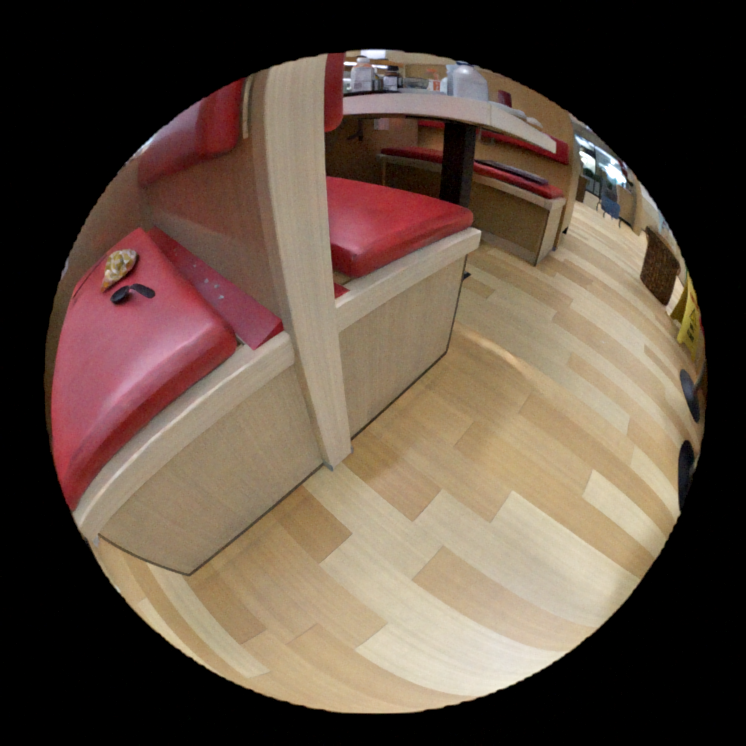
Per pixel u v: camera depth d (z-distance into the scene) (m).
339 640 0.389
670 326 1.097
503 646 0.349
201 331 0.276
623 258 1.660
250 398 0.362
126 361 0.250
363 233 0.409
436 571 0.487
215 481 0.383
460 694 0.251
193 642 0.301
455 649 0.365
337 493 0.594
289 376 0.399
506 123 0.390
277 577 0.470
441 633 0.396
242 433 0.382
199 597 0.406
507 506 0.566
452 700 0.231
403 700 0.261
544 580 0.442
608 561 0.425
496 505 0.569
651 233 1.038
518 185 1.000
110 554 0.383
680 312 1.032
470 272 1.144
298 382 0.421
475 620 0.408
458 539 0.528
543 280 1.157
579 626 0.314
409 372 0.710
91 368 0.246
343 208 0.492
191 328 0.279
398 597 0.454
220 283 0.406
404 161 1.289
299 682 0.295
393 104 0.435
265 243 0.266
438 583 0.470
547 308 1.016
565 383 0.780
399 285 0.456
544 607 0.396
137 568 0.399
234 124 0.143
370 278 0.420
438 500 0.584
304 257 0.280
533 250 1.200
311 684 0.295
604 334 0.944
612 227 2.467
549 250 1.358
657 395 0.745
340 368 0.442
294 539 0.526
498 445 0.661
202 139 0.136
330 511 0.568
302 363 0.373
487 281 1.106
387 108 0.452
